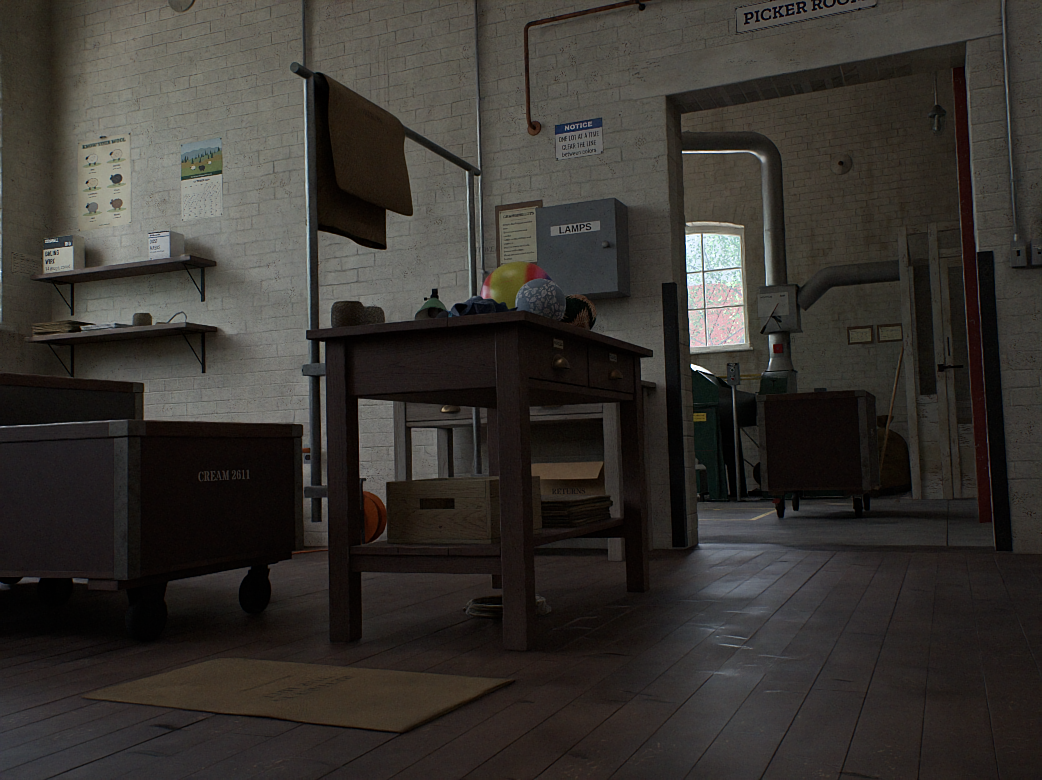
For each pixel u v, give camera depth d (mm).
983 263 4193
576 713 1776
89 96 6228
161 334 5805
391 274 5318
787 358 9091
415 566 2482
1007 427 4131
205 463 2780
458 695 1908
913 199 9877
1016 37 4198
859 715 1722
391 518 2599
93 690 2096
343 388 2578
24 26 6205
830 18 4496
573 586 3456
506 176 5083
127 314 6019
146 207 6005
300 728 1739
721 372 10523
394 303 5301
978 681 1942
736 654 2243
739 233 10732
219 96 5832
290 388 5532
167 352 5885
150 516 2581
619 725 1691
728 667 2113
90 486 2562
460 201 5179
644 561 3266
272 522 3038
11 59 6102
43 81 6308
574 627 2646
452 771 1473
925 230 8236
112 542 2524
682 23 4763
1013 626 2499
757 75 4604
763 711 1755
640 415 3319
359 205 2941
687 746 1562
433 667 2202
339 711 1827
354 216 2908
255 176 5702
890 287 9916
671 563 4068
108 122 6156
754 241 10462
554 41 5018
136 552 2527
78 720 1853
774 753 1516
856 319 10024
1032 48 4173
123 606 3334
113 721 1834
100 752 1638
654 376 4724
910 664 2098
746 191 10523
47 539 2609
